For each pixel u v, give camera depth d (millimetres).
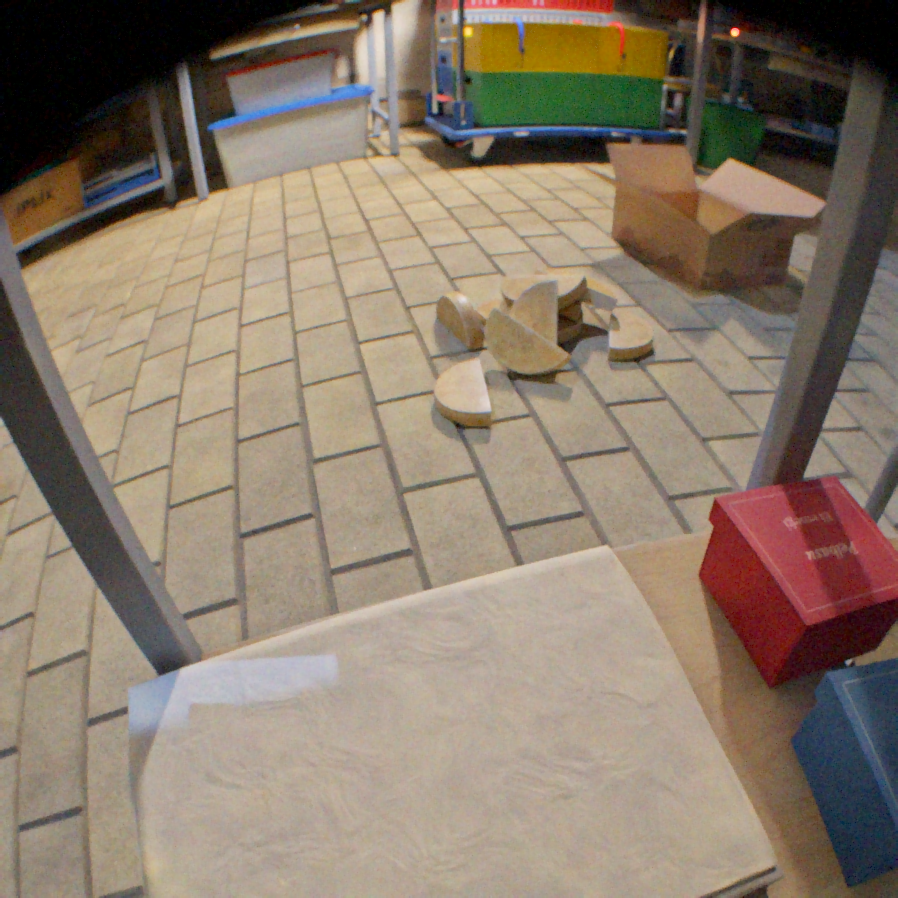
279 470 798
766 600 409
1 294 171
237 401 889
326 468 796
